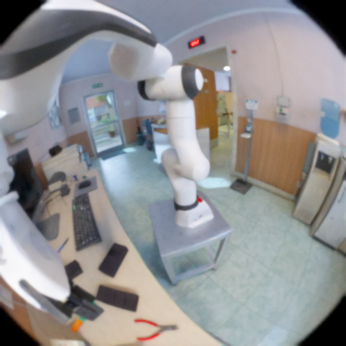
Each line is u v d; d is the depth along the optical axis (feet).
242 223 4.121
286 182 4.374
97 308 0.292
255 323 1.138
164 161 1.923
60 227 1.617
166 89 1.102
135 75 0.694
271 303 1.444
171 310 0.712
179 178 1.983
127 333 0.480
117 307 0.674
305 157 3.286
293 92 2.710
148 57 0.554
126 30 0.248
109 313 0.644
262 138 4.785
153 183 7.307
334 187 1.723
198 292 2.405
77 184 2.883
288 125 3.513
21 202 1.015
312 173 2.597
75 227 1.567
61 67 0.206
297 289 1.330
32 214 1.221
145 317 0.651
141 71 0.674
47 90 0.236
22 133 1.677
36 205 1.442
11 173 0.210
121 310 0.694
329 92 1.252
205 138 6.991
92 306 0.282
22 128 0.284
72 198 2.363
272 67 2.846
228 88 21.473
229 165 8.104
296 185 3.918
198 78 0.988
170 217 2.449
